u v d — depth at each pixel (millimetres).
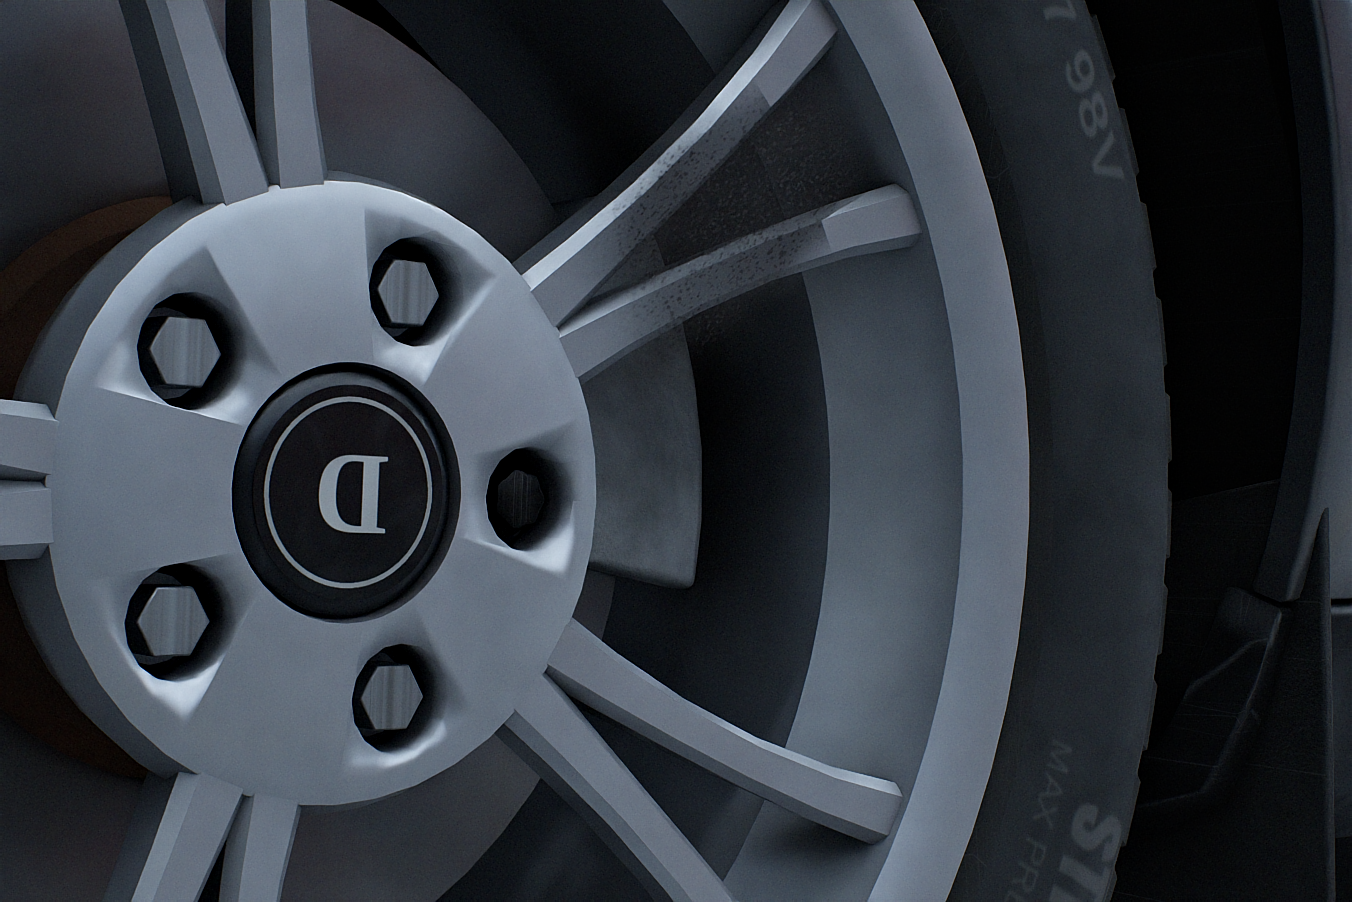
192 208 506
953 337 640
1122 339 672
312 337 520
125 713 491
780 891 631
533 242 660
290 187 518
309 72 519
